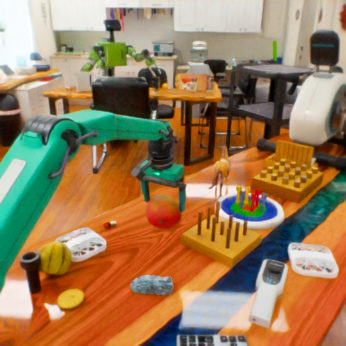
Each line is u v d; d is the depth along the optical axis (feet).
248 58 21.692
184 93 11.654
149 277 2.848
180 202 3.033
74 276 3.048
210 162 12.686
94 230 3.744
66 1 19.925
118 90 10.289
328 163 5.428
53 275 3.058
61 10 20.154
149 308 2.707
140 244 3.509
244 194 4.037
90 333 2.481
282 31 20.954
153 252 3.385
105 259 3.276
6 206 1.597
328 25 14.893
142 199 4.433
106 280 3.004
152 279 2.832
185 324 2.564
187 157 12.125
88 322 2.573
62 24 20.449
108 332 2.490
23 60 17.859
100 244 3.339
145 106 10.564
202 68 18.215
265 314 2.411
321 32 5.193
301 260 3.097
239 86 14.283
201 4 19.524
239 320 2.604
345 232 3.751
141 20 21.243
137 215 4.053
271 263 2.944
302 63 21.598
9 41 16.431
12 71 15.625
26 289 2.892
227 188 4.762
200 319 2.609
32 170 1.661
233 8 19.520
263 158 5.885
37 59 17.924
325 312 2.685
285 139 6.917
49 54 20.413
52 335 2.462
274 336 2.471
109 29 13.041
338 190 4.734
